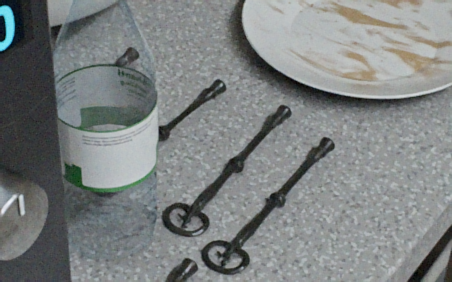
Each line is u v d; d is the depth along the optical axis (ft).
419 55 3.000
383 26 3.096
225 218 2.543
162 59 2.984
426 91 2.802
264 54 2.909
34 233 1.829
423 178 2.664
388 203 2.596
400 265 2.467
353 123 2.809
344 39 3.044
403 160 2.710
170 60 2.982
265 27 3.027
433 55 3.002
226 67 2.967
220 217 2.545
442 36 3.057
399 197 2.612
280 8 3.113
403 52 3.008
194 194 2.599
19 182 1.771
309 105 2.857
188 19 3.127
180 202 2.577
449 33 3.053
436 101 2.886
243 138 2.753
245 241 2.475
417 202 2.601
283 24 3.069
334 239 2.504
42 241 2.000
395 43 3.037
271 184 2.632
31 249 1.980
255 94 2.884
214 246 2.476
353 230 2.527
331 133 2.777
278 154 2.713
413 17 3.133
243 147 2.728
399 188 2.635
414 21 3.119
